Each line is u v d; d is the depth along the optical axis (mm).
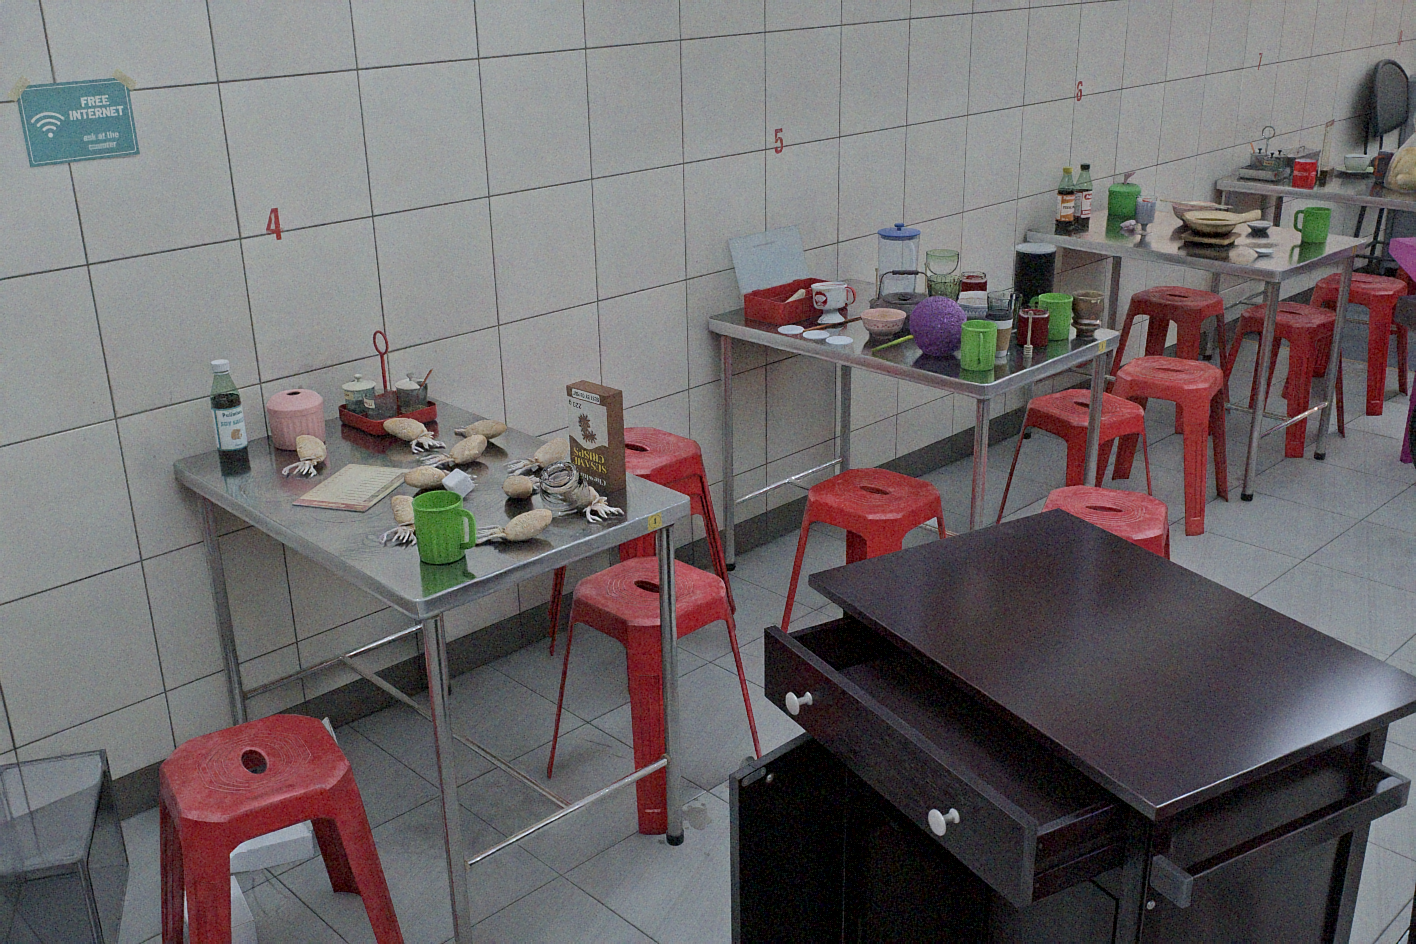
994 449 4911
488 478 2682
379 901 2375
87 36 2505
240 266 2817
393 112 2970
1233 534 4196
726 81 3619
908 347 3454
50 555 2693
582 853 2809
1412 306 4418
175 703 2959
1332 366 4633
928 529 3781
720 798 2979
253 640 3053
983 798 1524
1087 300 3466
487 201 3194
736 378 3930
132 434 2747
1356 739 1689
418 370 3178
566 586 3670
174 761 2329
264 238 2838
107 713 2859
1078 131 4832
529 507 2543
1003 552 2051
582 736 3217
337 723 3266
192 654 2958
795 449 4189
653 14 3395
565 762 3118
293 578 3085
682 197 3613
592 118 3345
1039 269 3540
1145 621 1841
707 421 3890
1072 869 1531
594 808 2952
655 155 3513
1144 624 1833
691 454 3356
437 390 3228
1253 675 1705
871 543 3261
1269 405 5293
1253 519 4297
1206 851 1606
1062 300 3519
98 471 2718
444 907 2661
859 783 2041
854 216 4111
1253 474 4398
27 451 2614
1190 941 1649
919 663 1986
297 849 2796
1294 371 4721
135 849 2850
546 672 3497
